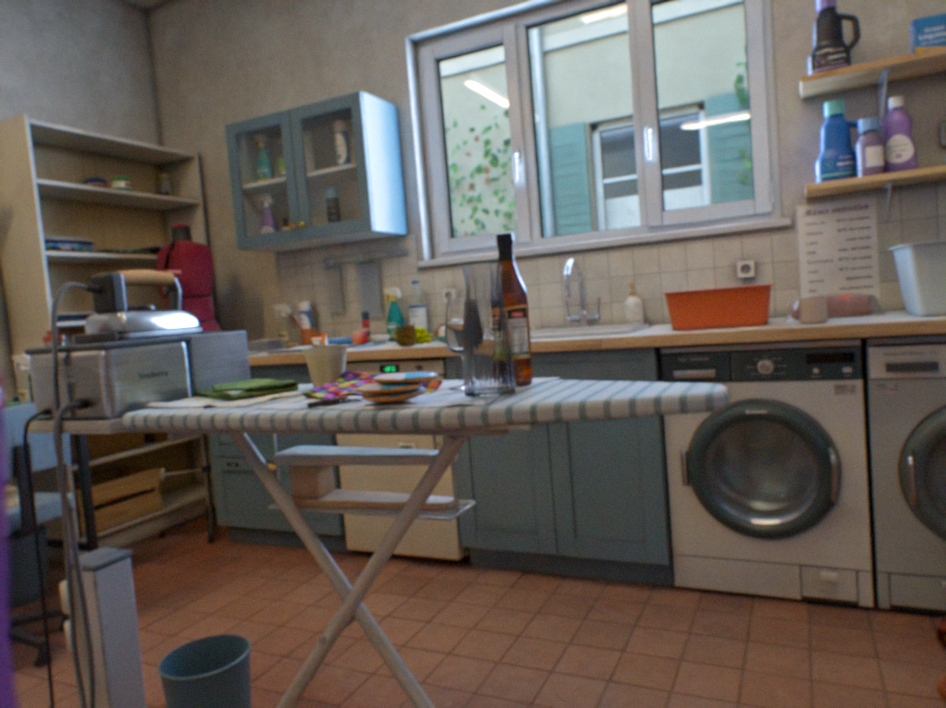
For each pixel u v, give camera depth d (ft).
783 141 8.581
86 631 4.033
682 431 7.568
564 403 3.099
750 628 6.798
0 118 10.532
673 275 9.278
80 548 9.318
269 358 9.674
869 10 8.072
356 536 9.521
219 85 12.418
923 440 6.472
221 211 12.680
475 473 8.622
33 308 10.140
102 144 11.284
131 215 12.397
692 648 6.512
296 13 11.552
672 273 9.281
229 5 12.148
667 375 7.566
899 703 5.446
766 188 8.930
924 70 7.684
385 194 10.458
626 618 7.205
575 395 3.269
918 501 6.536
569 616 7.358
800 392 7.022
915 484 6.414
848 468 6.899
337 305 11.720
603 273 9.688
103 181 11.505
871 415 6.769
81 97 11.739
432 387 3.919
